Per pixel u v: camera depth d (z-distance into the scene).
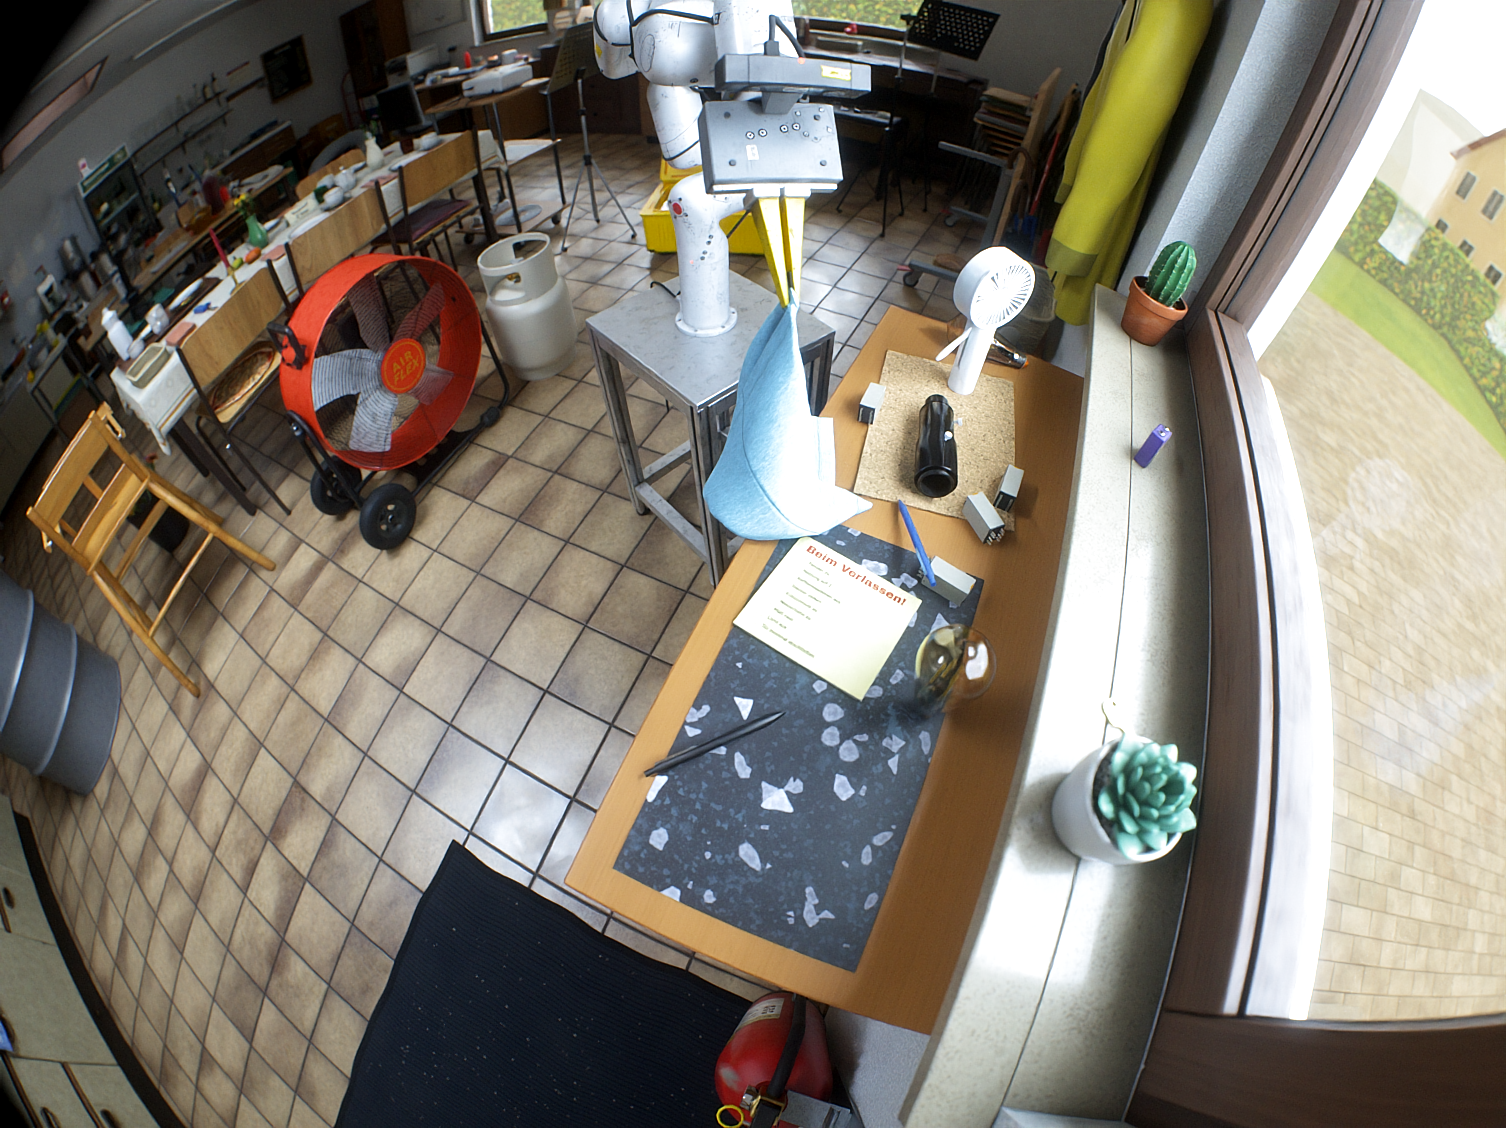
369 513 1.290
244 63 1.667
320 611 1.322
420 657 1.311
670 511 1.451
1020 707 0.555
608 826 0.458
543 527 1.549
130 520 1.081
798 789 0.493
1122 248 0.806
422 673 1.292
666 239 2.239
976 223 2.872
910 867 0.471
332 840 1.035
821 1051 0.603
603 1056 0.929
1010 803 0.391
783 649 0.551
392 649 1.308
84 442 0.538
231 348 0.987
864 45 2.670
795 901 0.446
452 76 2.719
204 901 0.824
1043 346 1.507
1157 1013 0.306
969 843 0.485
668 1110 0.888
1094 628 0.454
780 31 0.336
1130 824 0.297
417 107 2.551
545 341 1.709
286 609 1.303
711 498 0.608
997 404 0.768
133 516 1.107
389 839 1.076
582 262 2.285
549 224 2.496
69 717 0.689
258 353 1.257
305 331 0.960
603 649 1.394
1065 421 0.778
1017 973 0.320
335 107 3.211
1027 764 0.393
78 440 0.514
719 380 0.961
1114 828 0.307
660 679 1.375
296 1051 0.723
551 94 3.080
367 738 1.181
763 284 2.258
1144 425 0.600
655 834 0.459
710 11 0.422
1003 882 0.350
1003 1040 0.297
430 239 1.667
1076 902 0.346
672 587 1.502
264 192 1.742
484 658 1.339
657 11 0.350
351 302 0.993
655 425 1.781
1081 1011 0.307
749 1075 0.534
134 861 0.767
